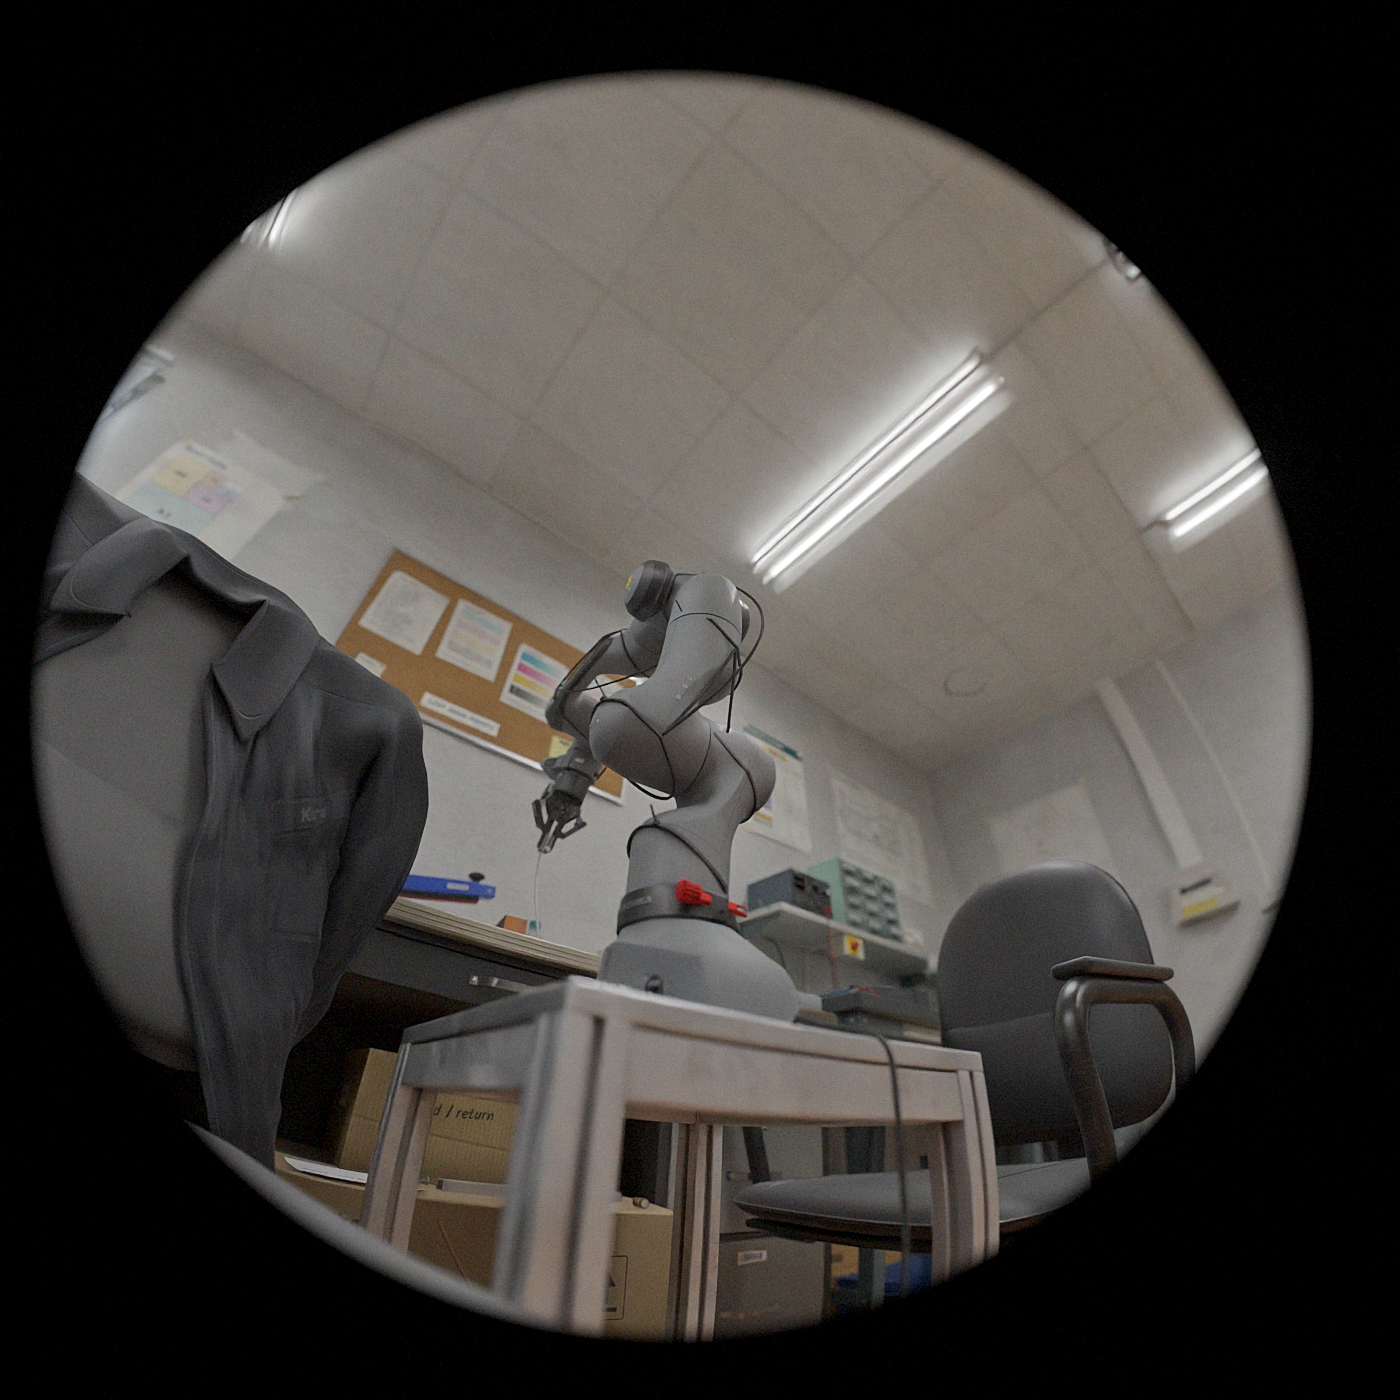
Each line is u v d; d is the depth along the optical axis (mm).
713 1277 521
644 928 505
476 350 1973
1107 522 2301
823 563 2620
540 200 1586
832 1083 340
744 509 2432
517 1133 255
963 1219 345
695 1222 549
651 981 454
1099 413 1944
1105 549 2408
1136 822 2630
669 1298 511
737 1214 827
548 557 2478
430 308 1856
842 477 2207
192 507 1533
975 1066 425
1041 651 2935
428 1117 472
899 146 1366
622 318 1870
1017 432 2054
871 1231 523
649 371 2011
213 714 484
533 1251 202
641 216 1617
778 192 1535
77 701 392
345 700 614
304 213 1561
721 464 2280
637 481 2364
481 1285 498
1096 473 2136
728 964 427
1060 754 3137
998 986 994
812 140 1403
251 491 1692
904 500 2337
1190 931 2203
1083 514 2288
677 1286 516
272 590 604
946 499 2313
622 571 2736
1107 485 2169
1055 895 985
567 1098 247
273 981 432
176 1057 362
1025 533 2397
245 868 453
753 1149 852
